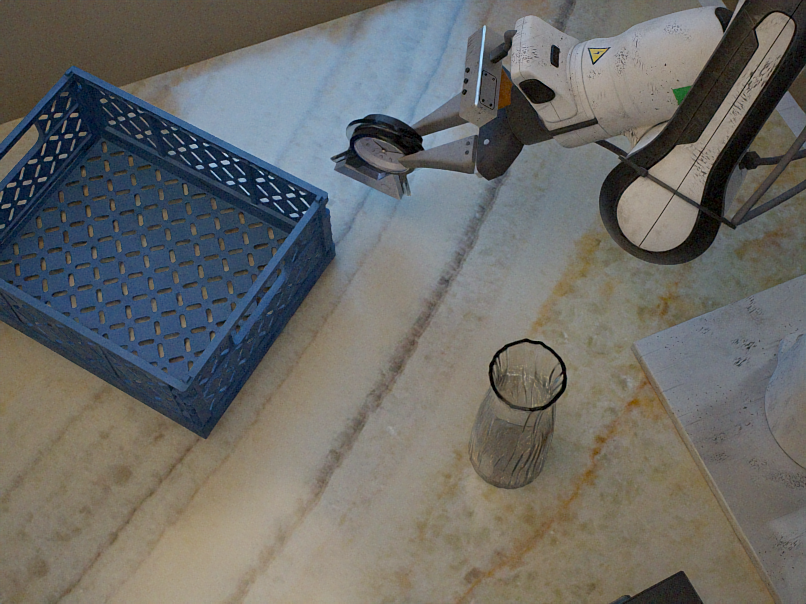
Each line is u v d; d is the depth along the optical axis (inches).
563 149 49.71
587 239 47.45
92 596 40.13
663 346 44.34
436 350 44.90
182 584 40.35
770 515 41.03
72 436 43.07
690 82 34.11
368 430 43.24
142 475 42.33
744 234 47.60
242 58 52.16
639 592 40.27
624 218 33.58
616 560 40.83
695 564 40.77
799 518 40.98
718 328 44.74
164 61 61.95
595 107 35.87
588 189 48.68
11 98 59.30
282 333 45.25
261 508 41.72
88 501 41.83
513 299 46.04
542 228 47.71
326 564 40.72
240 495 41.96
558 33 36.56
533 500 41.91
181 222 47.79
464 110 36.57
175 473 42.37
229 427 43.28
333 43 52.62
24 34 55.91
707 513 41.69
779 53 30.42
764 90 30.81
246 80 51.53
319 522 41.47
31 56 57.37
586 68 35.78
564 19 53.39
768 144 49.89
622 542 41.15
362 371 44.45
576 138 37.18
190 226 47.69
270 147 49.70
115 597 40.11
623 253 47.13
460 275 46.58
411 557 40.85
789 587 39.76
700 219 32.76
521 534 41.28
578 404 43.79
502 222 47.85
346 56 52.24
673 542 41.16
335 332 45.28
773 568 40.09
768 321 44.90
